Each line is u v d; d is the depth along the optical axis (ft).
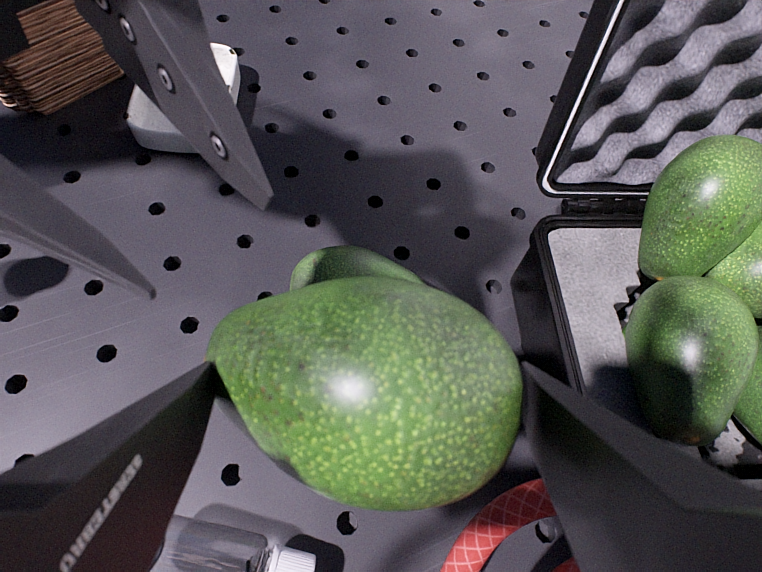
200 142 0.445
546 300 0.909
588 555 0.307
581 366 0.845
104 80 1.333
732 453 0.975
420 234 1.206
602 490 0.289
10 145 1.222
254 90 1.423
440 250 1.189
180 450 0.342
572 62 0.830
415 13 1.618
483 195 1.282
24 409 0.935
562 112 0.840
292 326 0.351
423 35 1.568
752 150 0.799
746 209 0.789
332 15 1.575
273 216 1.192
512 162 1.345
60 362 0.983
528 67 1.574
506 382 0.344
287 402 0.329
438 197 1.265
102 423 0.297
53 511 0.227
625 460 0.266
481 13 1.650
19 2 0.428
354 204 1.231
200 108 0.399
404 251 1.203
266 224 1.180
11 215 0.320
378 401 0.308
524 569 0.884
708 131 0.904
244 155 0.405
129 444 0.282
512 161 1.347
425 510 0.915
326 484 0.334
